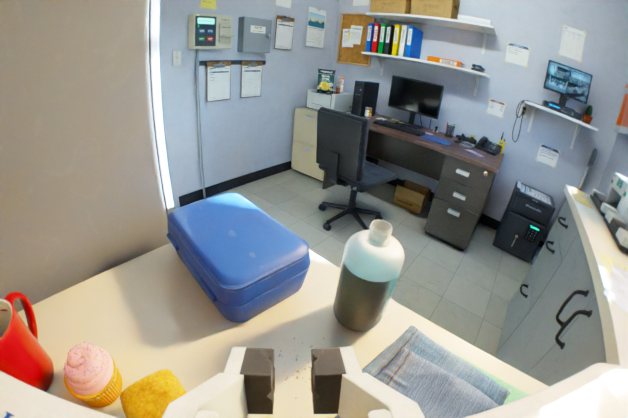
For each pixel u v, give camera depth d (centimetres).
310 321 33.9
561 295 67.9
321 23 255.9
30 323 22.4
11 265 26.9
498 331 133.6
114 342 27.0
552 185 185.8
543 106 155.9
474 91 209.3
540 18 142.8
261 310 33.6
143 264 39.5
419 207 247.8
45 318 26.9
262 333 31.7
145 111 36.7
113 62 29.8
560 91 143.7
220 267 30.5
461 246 197.5
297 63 261.1
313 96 271.9
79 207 33.9
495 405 20.9
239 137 248.7
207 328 31.4
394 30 219.3
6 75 19.2
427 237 217.4
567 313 57.4
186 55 177.4
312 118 265.0
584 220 67.8
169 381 20.4
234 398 7.0
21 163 24.9
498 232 206.4
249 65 219.3
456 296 159.7
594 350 35.1
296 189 274.7
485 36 182.2
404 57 216.8
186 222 37.6
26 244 28.3
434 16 184.6
